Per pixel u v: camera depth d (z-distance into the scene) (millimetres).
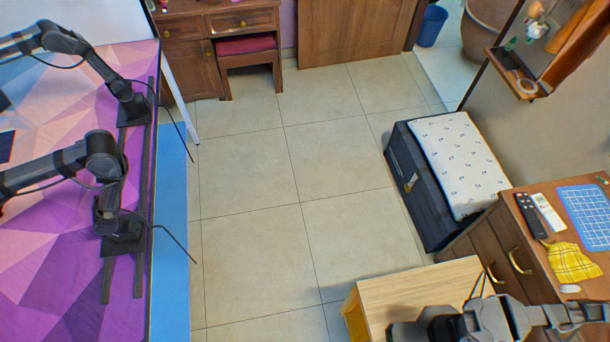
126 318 934
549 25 1354
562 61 1310
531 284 1121
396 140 1973
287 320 1686
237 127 2344
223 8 1834
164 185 1837
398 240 1911
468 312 756
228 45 2130
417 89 2545
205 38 1981
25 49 900
